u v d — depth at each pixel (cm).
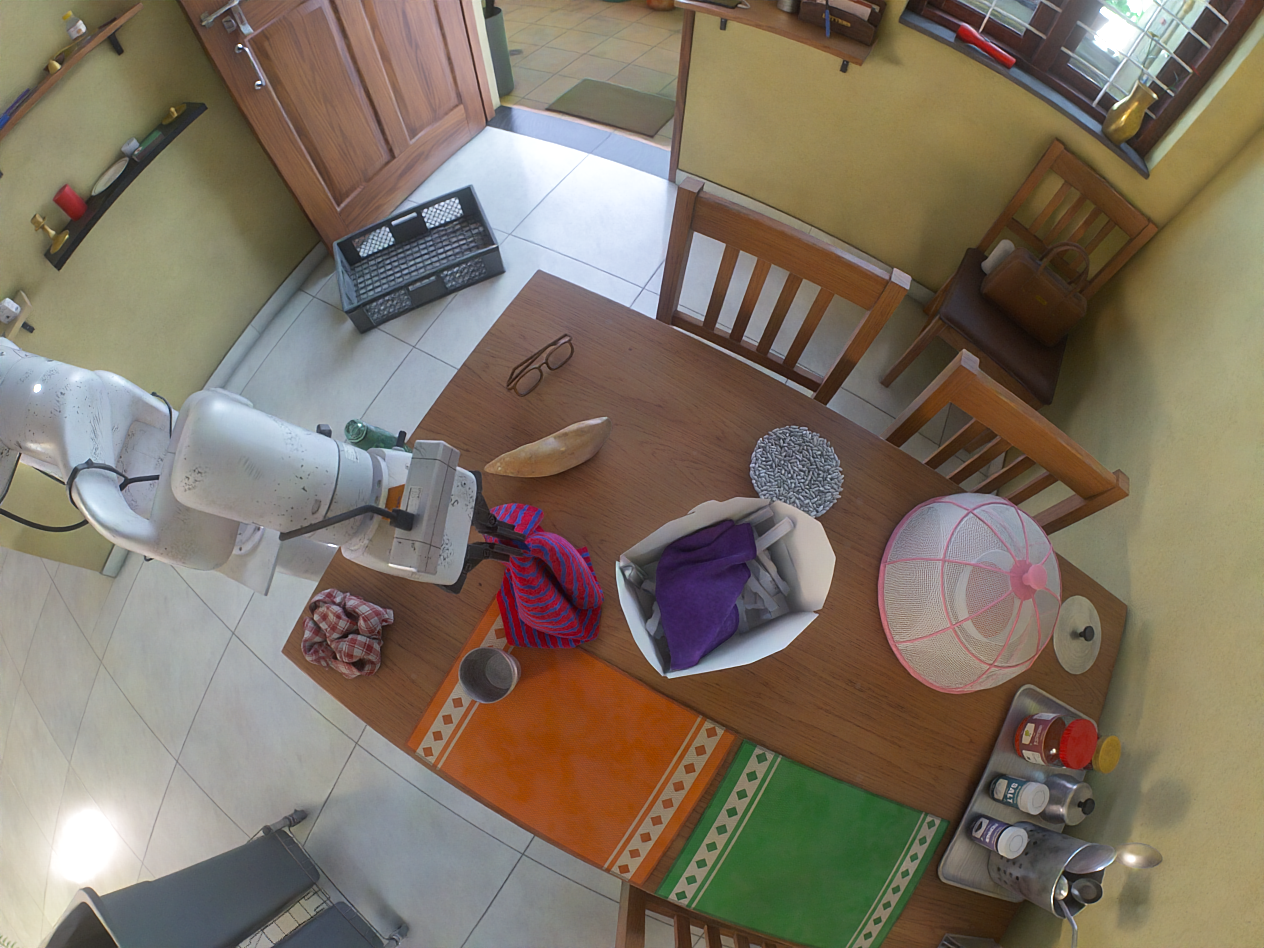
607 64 224.9
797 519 63.9
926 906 57.3
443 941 114.2
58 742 119.3
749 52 123.6
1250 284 51.8
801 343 92.8
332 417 161.6
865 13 89.3
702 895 59.3
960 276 129.0
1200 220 69.2
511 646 69.4
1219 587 49.9
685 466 77.4
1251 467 48.6
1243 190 51.2
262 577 77.1
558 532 74.3
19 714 119.5
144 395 49.6
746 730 66.7
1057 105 81.5
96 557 130.6
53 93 49.1
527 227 185.3
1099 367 110.5
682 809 63.2
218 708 131.8
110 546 136.4
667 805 63.4
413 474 33.3
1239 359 55.1
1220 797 32.5
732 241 79.8
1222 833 28.8
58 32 38.8
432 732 65.6
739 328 97.6
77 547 120.5
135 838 112.6
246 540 77.6
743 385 81.5
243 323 161.5
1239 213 53.8
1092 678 67.3
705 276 178.9
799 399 81.0
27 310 68.0
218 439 24.1
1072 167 92.0
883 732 66.2
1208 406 63.3
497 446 77.9
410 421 161.2
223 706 132.2
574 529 74.5
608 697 67.7
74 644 132.9
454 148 197.2
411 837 124.4
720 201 73.8
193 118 86.1
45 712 122.2
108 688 129.5
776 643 56.9
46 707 123.0
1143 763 50.7
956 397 71.9
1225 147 53.2
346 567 72.2
